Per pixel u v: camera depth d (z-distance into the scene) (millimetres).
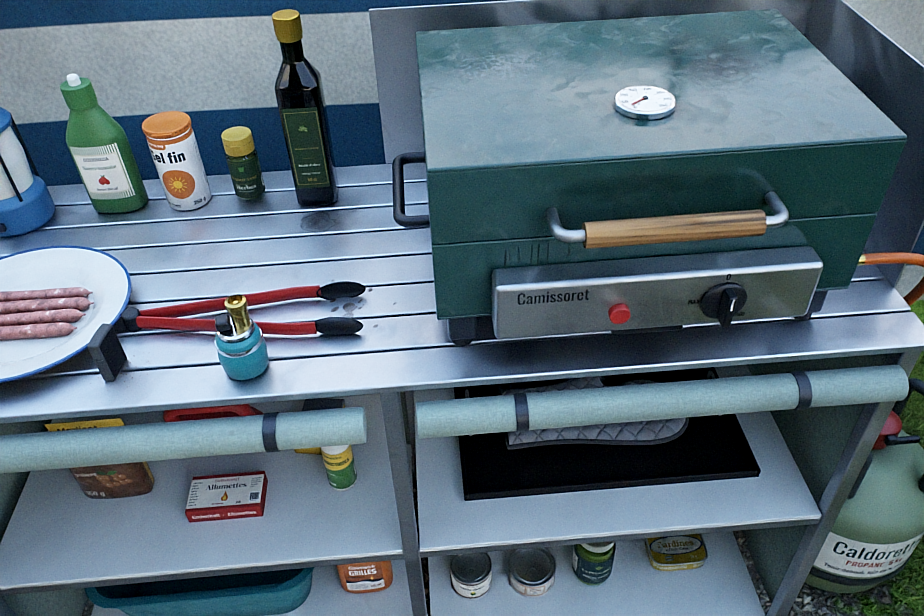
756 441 1218
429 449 1226
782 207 747
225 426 852
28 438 848
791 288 807
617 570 1418
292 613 1376
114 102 1415
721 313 805
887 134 741
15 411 845
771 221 734
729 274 787
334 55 1376
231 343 833
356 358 889
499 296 784
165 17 1322
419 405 866
